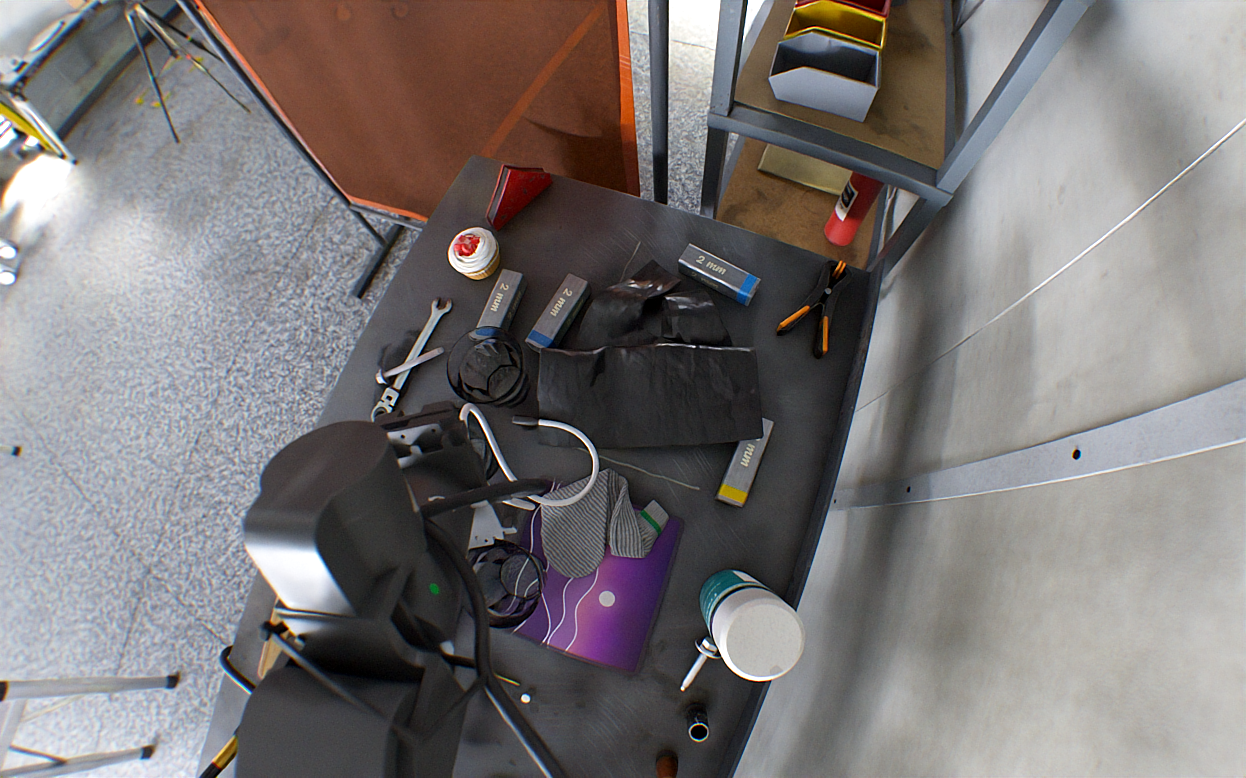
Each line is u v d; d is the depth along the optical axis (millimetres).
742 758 703
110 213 1755
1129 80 310
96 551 1144
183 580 1155
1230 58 193
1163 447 215
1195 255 222
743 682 455
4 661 904
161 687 959
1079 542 263
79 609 1048
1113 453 259
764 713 719
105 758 751
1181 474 197
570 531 505
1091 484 273
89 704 919
